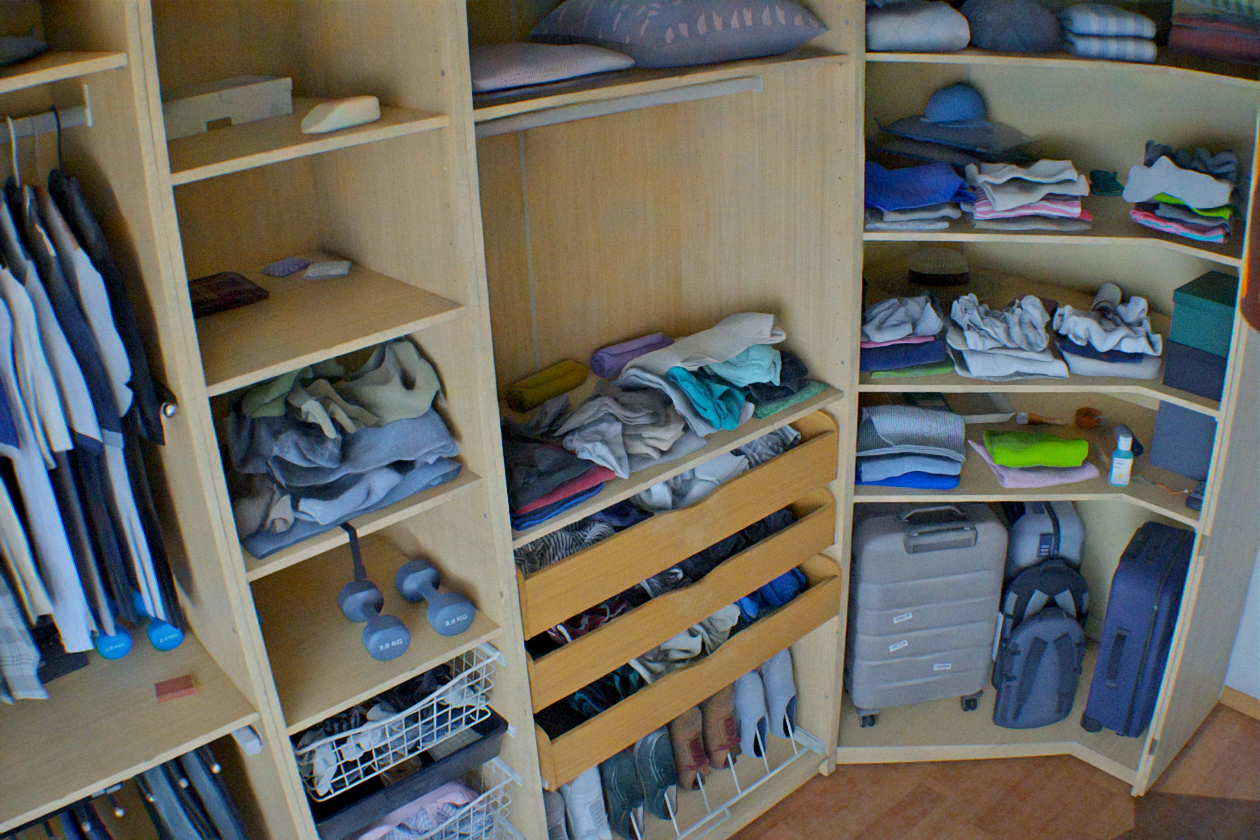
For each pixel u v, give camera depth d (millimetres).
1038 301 2692
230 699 1808
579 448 2214
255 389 1798
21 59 1502
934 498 2779
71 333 1434
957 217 2552
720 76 2100
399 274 2004
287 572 2302
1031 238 2490
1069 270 3279
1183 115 2835
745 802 2935
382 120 1720
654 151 2781
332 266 2039
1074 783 3010
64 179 1570
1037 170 2602
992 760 3140
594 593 2265
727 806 2890
